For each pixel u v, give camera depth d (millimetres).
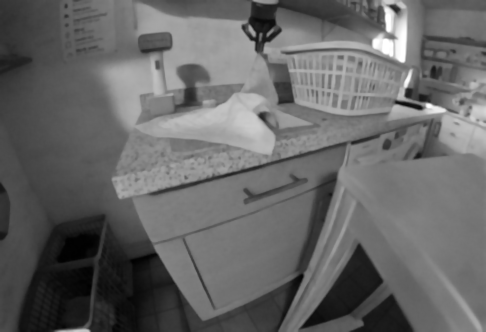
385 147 639
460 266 63
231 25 732
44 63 422
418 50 1682
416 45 1611
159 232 342
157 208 320
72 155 624
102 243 643
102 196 765
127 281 765
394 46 1584
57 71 467
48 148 551
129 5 504
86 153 657
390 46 1553
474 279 52
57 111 526
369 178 166
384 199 135
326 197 590
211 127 394
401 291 94
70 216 702
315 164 483
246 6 715
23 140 469
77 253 584
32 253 432
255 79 550
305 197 526
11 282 263
